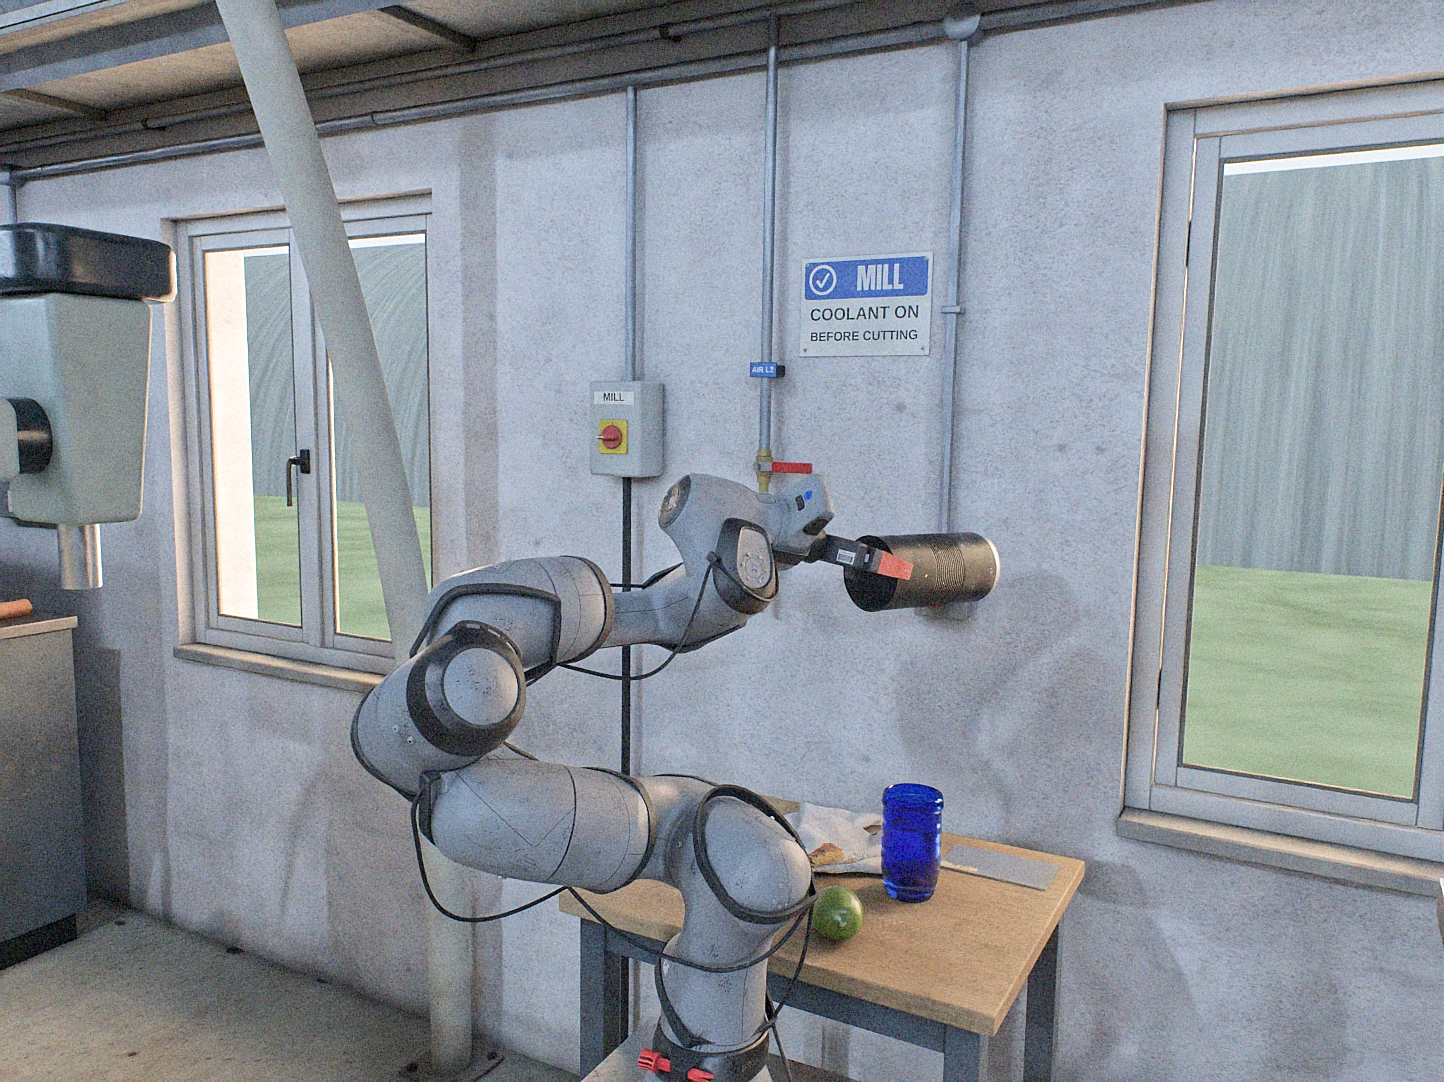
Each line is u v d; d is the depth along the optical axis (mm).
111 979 2757
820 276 1923
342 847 2682
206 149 2628
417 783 1004
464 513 2384
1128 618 1731
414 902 2579
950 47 1778
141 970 2802
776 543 1305
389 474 2068
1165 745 1778
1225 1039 1724
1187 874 1727
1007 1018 1895
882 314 1875
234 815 2874
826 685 2000
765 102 1945
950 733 1894
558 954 2378
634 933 1421
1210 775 1749
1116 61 1660
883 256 1864
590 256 2158
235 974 2787
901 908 1418
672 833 1110
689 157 2030
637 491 2159
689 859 1073
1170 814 1772
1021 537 1801
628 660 2157
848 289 1900
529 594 1037
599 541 2216
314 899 2752
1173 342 1701
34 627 2774
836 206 1900
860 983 1240
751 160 1969
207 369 2839
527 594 1037
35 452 1681
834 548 1351
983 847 1623
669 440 2112
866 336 1893
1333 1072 1654
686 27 1951
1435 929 1571
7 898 2776
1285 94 1587
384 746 975
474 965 2504
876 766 1968
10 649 2737
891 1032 1255
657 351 2105
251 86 1803
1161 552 1740
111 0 2025
